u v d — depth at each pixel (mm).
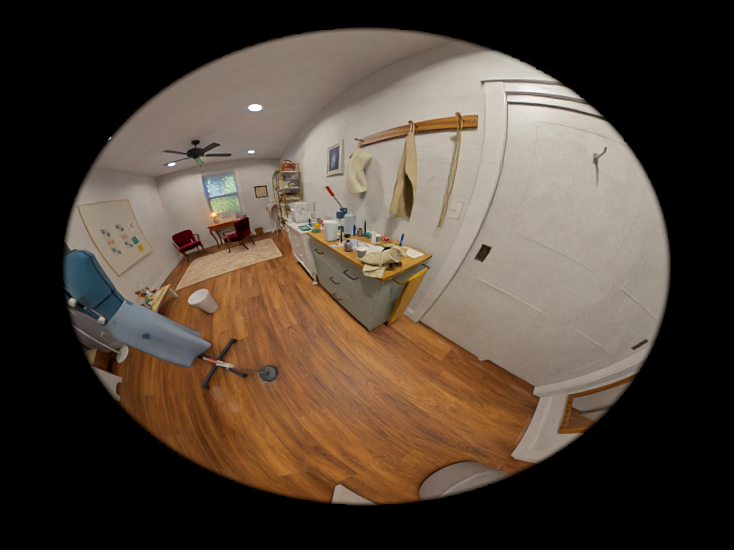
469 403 426
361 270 696
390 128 517
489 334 674
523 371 462
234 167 1880
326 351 887
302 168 1646
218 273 1613
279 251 2407
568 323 270
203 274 1532
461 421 305
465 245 620
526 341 458
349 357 857
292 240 1642
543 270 366
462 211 565
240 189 2376
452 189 541
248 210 2886
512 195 361
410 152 490
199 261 1885
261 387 507
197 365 449
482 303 679
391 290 723
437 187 591
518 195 341
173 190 1154
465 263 694
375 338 1032
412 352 904
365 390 615
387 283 635
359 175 849
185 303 958
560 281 302
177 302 921
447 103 214
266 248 2519
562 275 292
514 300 514
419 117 364
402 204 753
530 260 408
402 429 326
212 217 2297
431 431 281
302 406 450
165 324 246
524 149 195
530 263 412
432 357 848
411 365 797
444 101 211
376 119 515
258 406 363
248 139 1062
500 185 377
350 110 554
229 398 334
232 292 1318
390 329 1121
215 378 428
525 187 298
